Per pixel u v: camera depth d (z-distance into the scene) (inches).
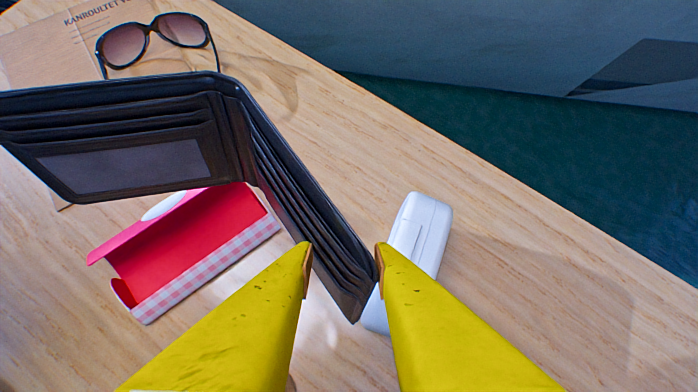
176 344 3.10
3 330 14.16
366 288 5.72
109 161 7.83
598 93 54.13
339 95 18.99
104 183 8.51
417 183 17.37
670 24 33.73
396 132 18.34
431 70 52.24
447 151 18.08
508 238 16.57
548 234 16.73
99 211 16.13
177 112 7.20
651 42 37.06
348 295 6.58
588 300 15.70
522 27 37.02
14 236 15.54
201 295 15.05
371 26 40.30
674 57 40.07
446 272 15.88
